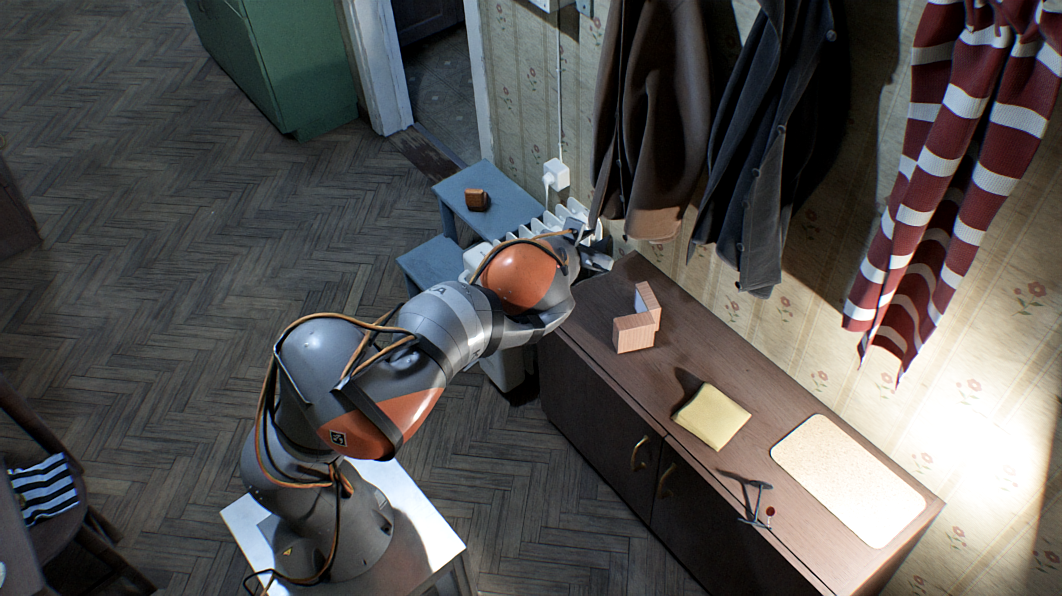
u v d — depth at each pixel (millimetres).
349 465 1661
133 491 2414
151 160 3471
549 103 2203
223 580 2217
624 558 2196
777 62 1277
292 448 1270
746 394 1877
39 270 3060
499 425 2497
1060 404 1331
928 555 1813
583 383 2047
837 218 1534
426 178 3294
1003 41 1013
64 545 1845
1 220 3020
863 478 1718
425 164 3354
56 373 2727
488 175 2598
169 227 3181
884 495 1690
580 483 2353
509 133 2490
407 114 3492
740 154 1456
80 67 3993
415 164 3357
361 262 2997
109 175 3420
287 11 3091
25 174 3453
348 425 1086
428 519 1779
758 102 1344
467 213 2485
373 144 3462
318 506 1521
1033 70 1017
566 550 2219
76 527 1872
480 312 1243
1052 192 1165
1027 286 1273
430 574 1697
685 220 1947
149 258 3071
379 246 3047
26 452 2526
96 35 4190
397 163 3368
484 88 2455
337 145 3471
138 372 2711
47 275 3040
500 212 2480
